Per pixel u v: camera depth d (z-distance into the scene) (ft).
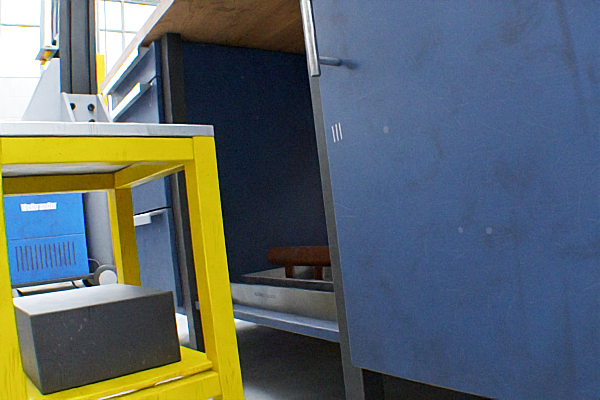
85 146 1.813
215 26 3.755
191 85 3.951
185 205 3.662
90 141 1.829
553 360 1.267
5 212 8.304
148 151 1.991
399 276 1.754
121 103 4.248
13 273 8.262
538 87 1.273
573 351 1.218
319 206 4.580
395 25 1.693
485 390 1.460
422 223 1.653
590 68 1.145
